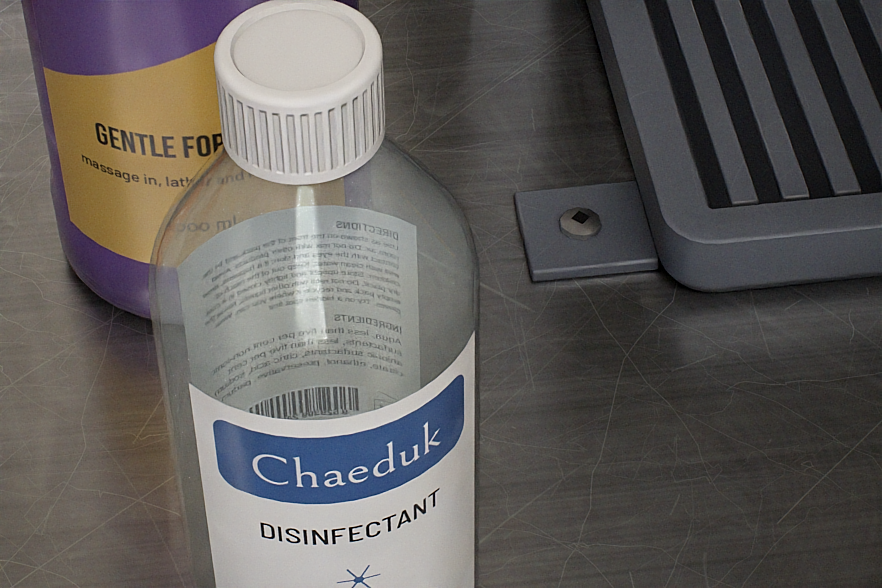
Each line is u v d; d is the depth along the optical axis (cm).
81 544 50.3
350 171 38.8
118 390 53.6
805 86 57.6
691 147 58.5
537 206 57.1
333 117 37.7
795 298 55.1
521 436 52.2
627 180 58.3
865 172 57.6
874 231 53.9
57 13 49.0
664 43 61.6
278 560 43.5
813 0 60.2
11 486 51.6
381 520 42.7
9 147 60.0
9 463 52.1
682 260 54.3
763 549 49.6
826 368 53.4
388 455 41.5
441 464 42.8
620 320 54.7
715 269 54.2
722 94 57.6
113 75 49.3
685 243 53.9
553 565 49.4
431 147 59.5
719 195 57.2
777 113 56.9
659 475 51.2
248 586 44.5
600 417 52.5
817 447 51.6
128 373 54.0
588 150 59.2
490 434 52.2
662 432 52.1
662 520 50.2
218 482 42.6
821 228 53.7
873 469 51.1
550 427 52.3
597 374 53.5
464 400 42.5
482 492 51.0
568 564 49.5
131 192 51.8
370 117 38.4
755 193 54.9
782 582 48.9
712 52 61.3
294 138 37.9
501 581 49.2
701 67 58.3
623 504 50.6
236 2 47.9
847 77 57.9
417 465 42.2
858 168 57.8
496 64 61.8
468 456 43.9
